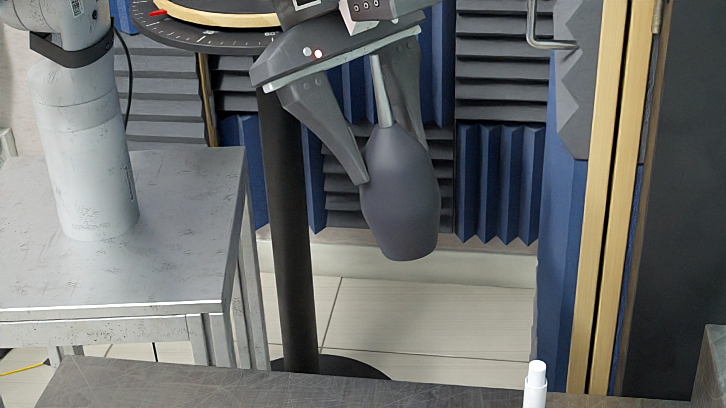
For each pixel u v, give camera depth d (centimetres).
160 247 110.7
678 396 88.3
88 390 82.5
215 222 114.7
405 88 67.3
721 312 82.8
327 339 211.2
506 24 188.9
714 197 77.2
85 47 100.5
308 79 62.8
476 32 188.9
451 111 202.0
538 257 115.0
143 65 192.5
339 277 230.0
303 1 62.7
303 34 62.5
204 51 127.6
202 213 116.4
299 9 62.9
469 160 205.4
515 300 220.2
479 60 195.3
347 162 64.8
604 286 89.1
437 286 225.7
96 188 108.8
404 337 210.8
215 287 103.9
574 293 90.5
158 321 103.4
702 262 80.5
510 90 196.1
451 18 191.1
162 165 126.6
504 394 80.3
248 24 128.1
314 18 63.4
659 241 80.1
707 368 72.7
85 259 109.2
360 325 214.8
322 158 213.3
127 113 120.4
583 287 89.5
